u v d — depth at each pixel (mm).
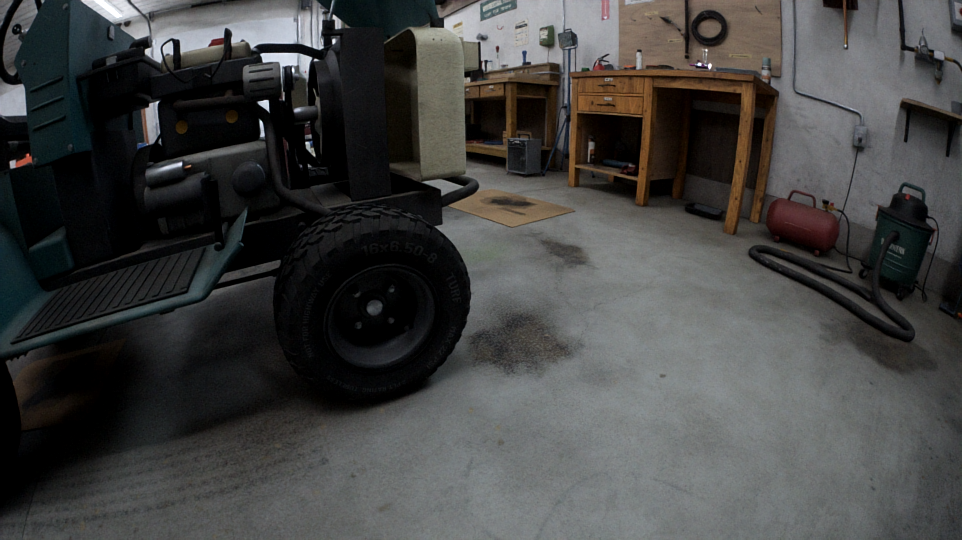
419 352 739
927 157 947
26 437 378
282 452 589
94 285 465
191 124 637
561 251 1533
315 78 895
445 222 1927
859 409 559
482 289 1224
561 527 475
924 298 976
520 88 3211
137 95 506
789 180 1805
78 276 489
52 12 238
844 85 1291
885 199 1254
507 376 824
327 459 589
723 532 412
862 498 360
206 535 390
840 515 354
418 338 741
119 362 748
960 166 759
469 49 862
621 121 2834
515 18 3582
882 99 1105
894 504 309
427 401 748
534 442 643
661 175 2369
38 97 289
